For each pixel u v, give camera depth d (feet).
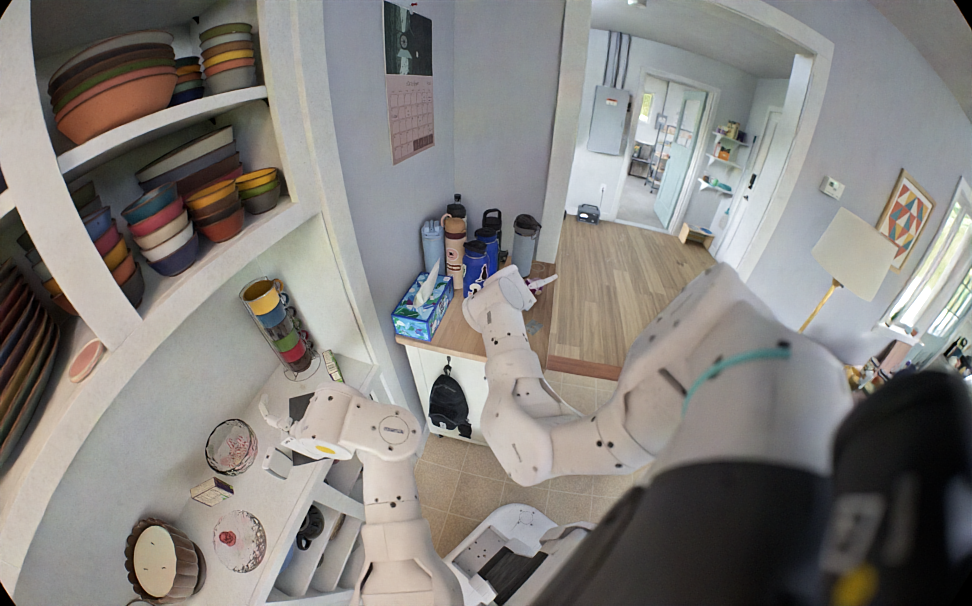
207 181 1.024
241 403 2.019
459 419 3.519
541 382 1.527
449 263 3.305
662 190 12.772
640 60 7.505
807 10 0.948
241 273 1.926
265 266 2.081
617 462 0.819
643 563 0.190
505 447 1.166
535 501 3.942
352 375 2.494
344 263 1.861
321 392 1.193
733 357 0.370
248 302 1.789
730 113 7.480
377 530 0.878
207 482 1.315
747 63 5.229
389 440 1.112
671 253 10.225
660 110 16.689
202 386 1.608
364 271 2.228
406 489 1.047
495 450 1.216
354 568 2.668
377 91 1.747
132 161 0.822
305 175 1.367
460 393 3.227
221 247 1.016
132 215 0.577
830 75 1.303
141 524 0.785
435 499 3.939
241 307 1.975
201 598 0.756
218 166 1.048
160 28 0.573
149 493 0.971
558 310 7.463
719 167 9.010
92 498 0.509
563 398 5.467
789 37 1.321
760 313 0.432
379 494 0.990
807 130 1.891
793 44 1.389
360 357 2.576
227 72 0.766
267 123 1.196
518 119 3.157
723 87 6.962
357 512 2.489
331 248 1.771
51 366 0.313
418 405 4.147
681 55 6.828
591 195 11.630
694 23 4.134
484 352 2.806
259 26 0.735
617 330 6.932
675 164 11.058
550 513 3.776
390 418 1.188
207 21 0.743
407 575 0.772
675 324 0.613
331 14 1.044
